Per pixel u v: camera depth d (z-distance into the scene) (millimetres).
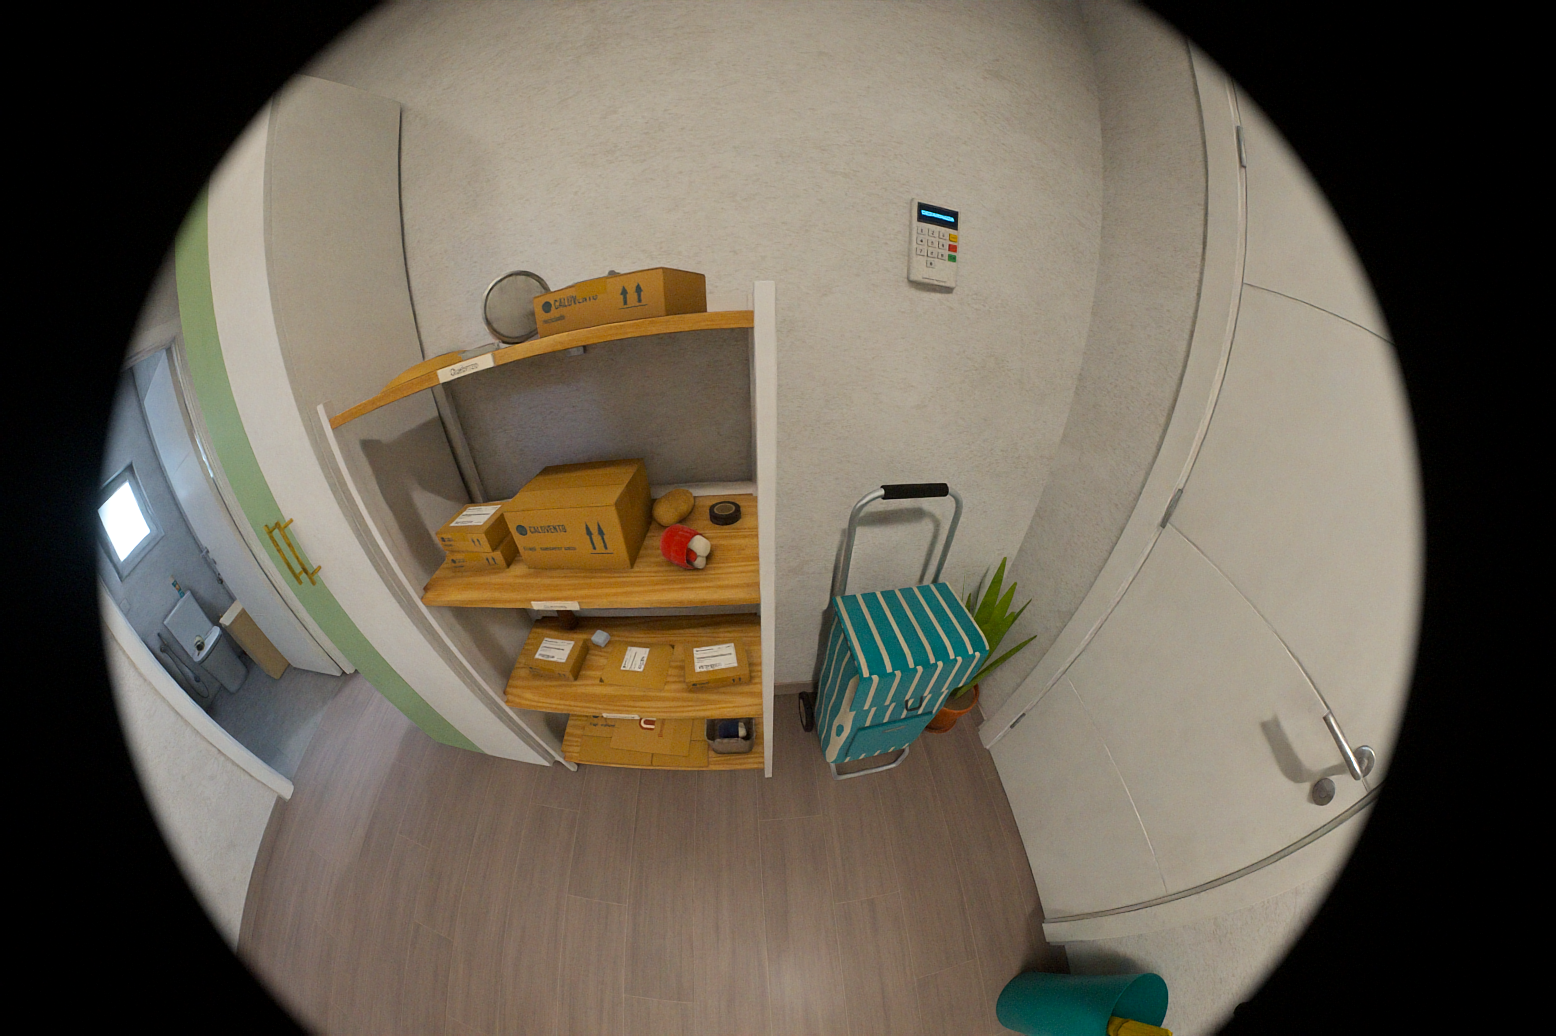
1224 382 258
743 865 830
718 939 640
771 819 951
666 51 235
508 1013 312
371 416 412
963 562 989
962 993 417
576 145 342
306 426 269
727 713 767
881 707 775
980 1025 310
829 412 711
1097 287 487
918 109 316
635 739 1050
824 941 629
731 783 1052
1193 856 210
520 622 956
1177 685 393
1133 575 541
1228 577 302
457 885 609
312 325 227
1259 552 234
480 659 746
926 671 676
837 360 645
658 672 841
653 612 999
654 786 1032
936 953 544
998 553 977
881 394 689
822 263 530
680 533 553
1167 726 396
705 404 689
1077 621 708
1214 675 308
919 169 401
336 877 390
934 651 683
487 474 730
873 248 509
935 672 686
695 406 690
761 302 301
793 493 825
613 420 692
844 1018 424
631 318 363
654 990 492
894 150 382
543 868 747
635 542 603
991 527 915
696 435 727
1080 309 535
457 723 822
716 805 989
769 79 294
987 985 415
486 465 716
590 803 958
